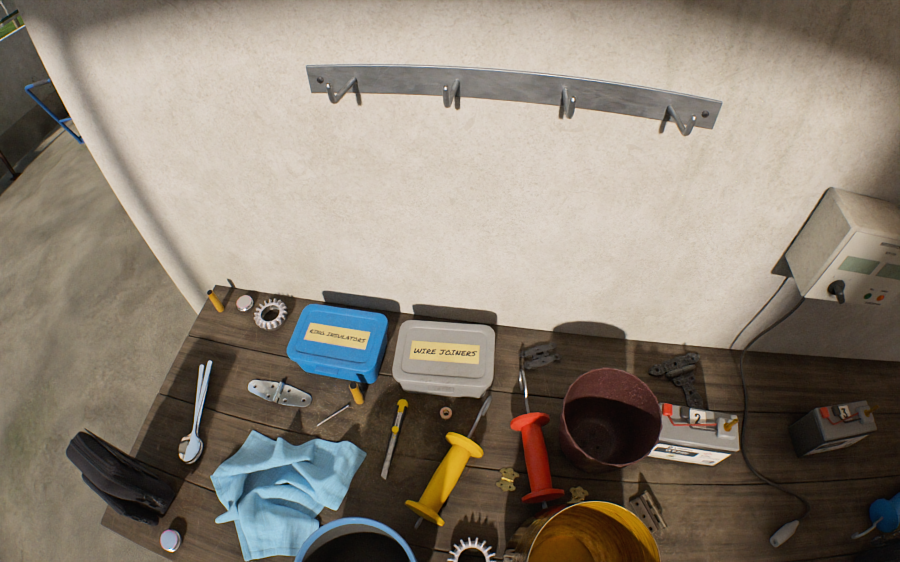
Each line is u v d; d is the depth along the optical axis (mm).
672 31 392
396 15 439
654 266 664
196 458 665
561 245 668
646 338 817
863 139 408
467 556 583
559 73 460
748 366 766
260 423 732
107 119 606
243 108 563
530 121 516
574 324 820
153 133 619
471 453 655
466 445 646
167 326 1890
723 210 552
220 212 746
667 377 757
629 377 639
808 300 648
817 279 495
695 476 637
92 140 648
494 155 564
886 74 338
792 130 434
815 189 485
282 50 488
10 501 1245
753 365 766
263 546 577
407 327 771
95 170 2881
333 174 636
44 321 1902
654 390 750
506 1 408
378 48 473
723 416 611
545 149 543
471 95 498
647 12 384
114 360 1757
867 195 463
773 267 610
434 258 743
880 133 393
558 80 462
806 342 739
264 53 493
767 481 607
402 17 440
